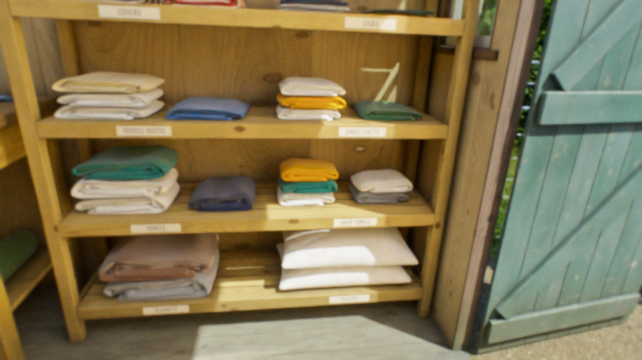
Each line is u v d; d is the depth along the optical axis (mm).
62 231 1363
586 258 1520
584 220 1437
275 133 1347
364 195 1613
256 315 1711
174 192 1578
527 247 1406
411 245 1985
